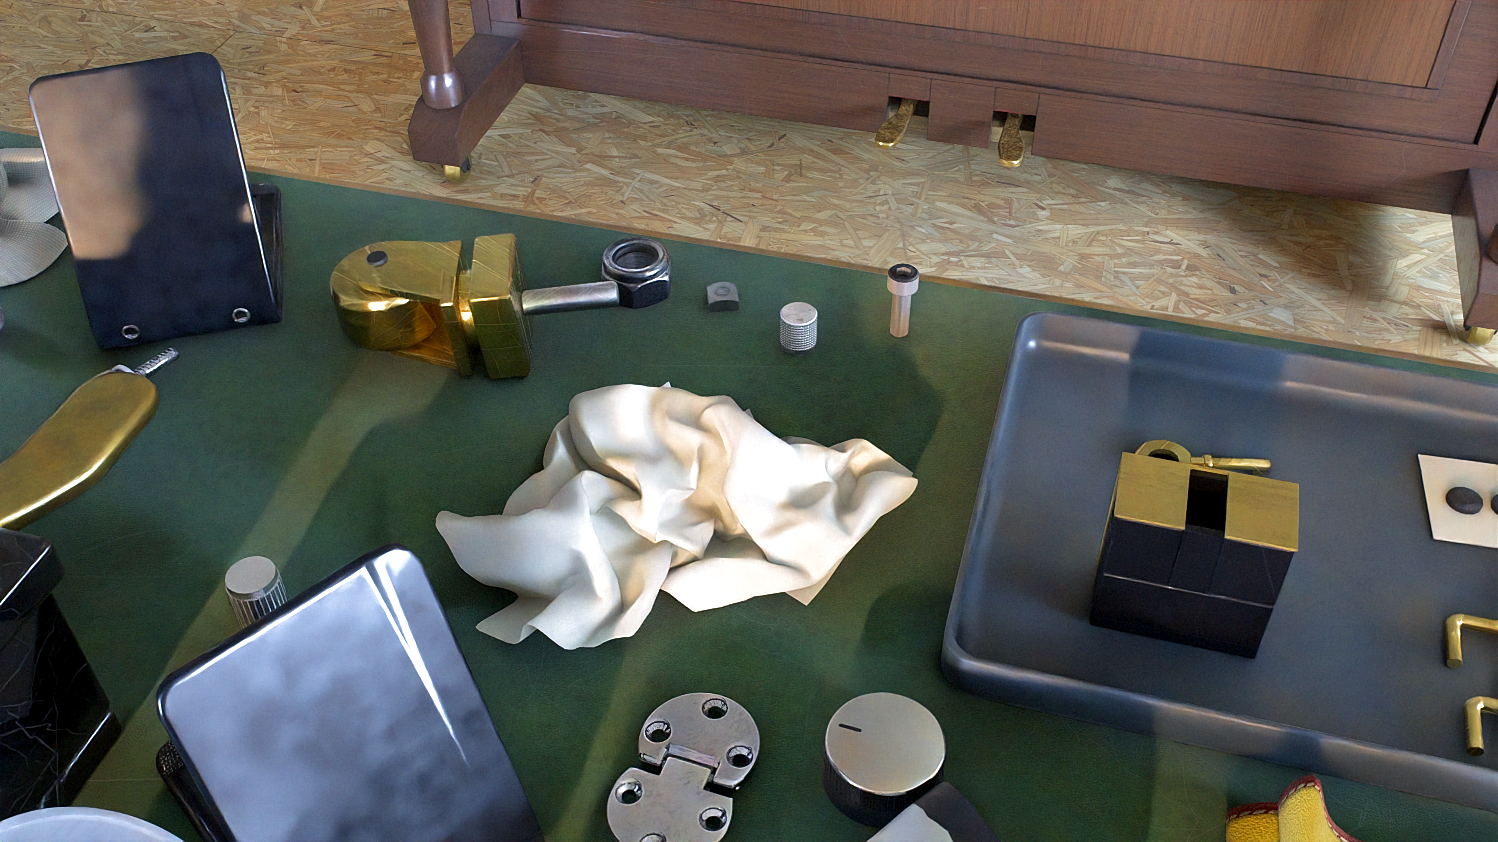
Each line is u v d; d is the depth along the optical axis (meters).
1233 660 0.490
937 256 1.964
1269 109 1.899
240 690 0.366
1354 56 1.819
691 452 0.518
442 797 0.407
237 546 0.536
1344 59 1.825
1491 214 1.793
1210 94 1.908
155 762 0.468
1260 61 1.857
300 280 0.655
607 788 0.459
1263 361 0.584
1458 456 0.561
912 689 0.486
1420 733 0.468
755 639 0.502
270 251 0.664
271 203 0.692
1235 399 0.586
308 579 0.524
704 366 0.609
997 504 0.544
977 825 0.423
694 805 0.447
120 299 0.604
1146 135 1.966
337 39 2.426
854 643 0.501
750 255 0.666
